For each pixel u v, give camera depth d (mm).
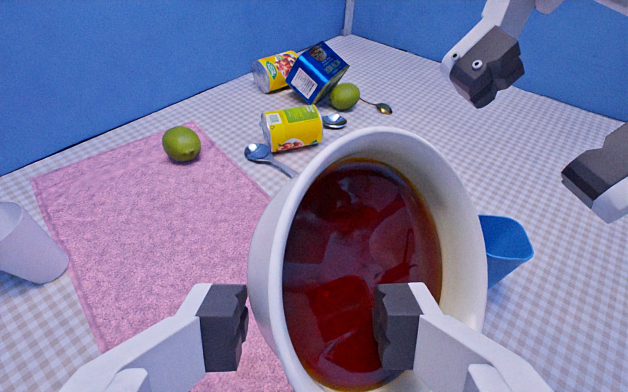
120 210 494
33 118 540
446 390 76
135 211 494
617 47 689
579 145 677
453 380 74
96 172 551
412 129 693
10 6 458
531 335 389
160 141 619
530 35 777
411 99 785
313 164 78
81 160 571
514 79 101
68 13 510
